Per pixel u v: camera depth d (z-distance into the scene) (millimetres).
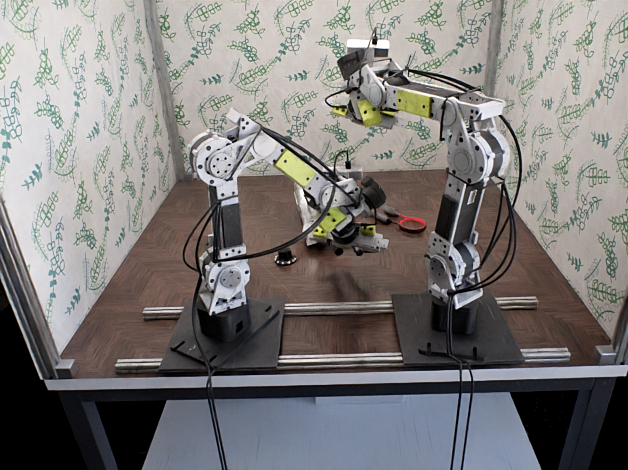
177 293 1256
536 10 1361
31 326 954
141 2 1603
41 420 1935
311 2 1646
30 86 996
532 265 1299
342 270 1317
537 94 1376
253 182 1868
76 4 1187
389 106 979
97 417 1115
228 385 1009
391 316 1140
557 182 1271
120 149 1413
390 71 997
